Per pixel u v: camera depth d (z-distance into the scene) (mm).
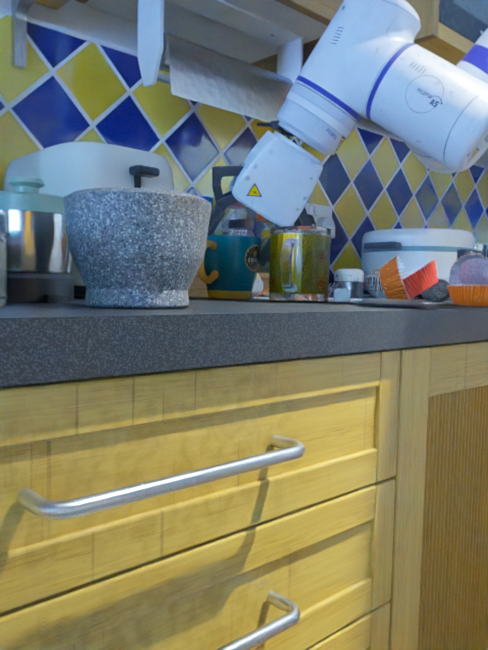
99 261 484
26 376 353
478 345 761
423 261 1303
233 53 1219
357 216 1553
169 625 458
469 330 717
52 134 988
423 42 1021
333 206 1486
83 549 399
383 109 731
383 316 595
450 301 1157
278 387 517
